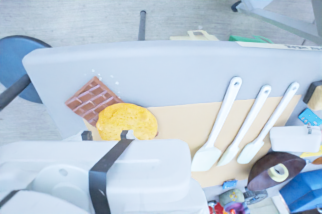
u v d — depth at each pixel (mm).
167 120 292
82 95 231
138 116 253
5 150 142
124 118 253
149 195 107
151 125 270
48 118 1189
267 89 265
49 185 109
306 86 281
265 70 248
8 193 66
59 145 156
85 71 216
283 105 295
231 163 425
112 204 107
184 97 265
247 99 283
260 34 961
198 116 295
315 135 279
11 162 129
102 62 212
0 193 66
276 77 260
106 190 104
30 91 949
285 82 269
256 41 920
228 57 228
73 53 204
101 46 217
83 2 749
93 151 148
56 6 739
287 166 452
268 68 247
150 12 827
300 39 1003
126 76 230
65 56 202
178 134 319
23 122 1184
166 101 266
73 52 205
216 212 638
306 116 316
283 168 439
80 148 152
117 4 780
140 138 285
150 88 247
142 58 216
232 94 263
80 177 109
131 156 143
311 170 576
